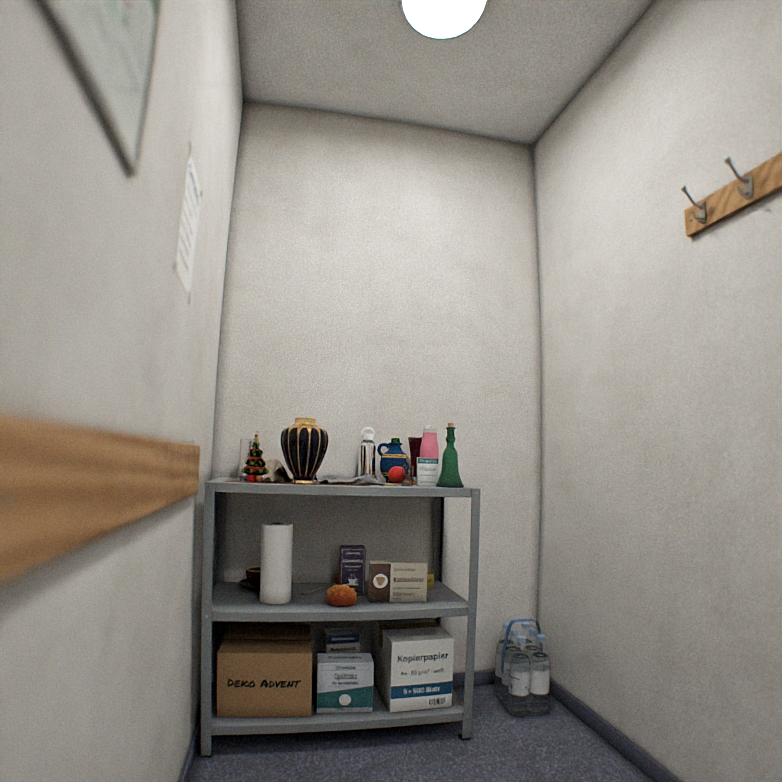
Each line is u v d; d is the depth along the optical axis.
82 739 0.587
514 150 2.315
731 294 1.222
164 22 0.784
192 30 0.989
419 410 2.107
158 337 0.963
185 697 1.348
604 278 1.779
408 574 1.712
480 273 2.217
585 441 1.871
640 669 1.470
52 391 0.499
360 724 1.545
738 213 1.200
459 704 1.672
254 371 1.990
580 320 1.932
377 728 1.676
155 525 0.999
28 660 0.452
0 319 0.389
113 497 0.665
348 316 2.083
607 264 1.761
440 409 2.125
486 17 1.604
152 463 0.888
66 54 0.463
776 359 1.092
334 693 1.601
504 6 1.557
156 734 0.988
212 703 1.605
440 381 2.136
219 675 1.528
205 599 1.487
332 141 2.138
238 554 1.917
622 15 1.564
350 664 1.617
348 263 2.102
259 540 1.937
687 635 1.303
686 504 1.350
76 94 0.492
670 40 1.436
